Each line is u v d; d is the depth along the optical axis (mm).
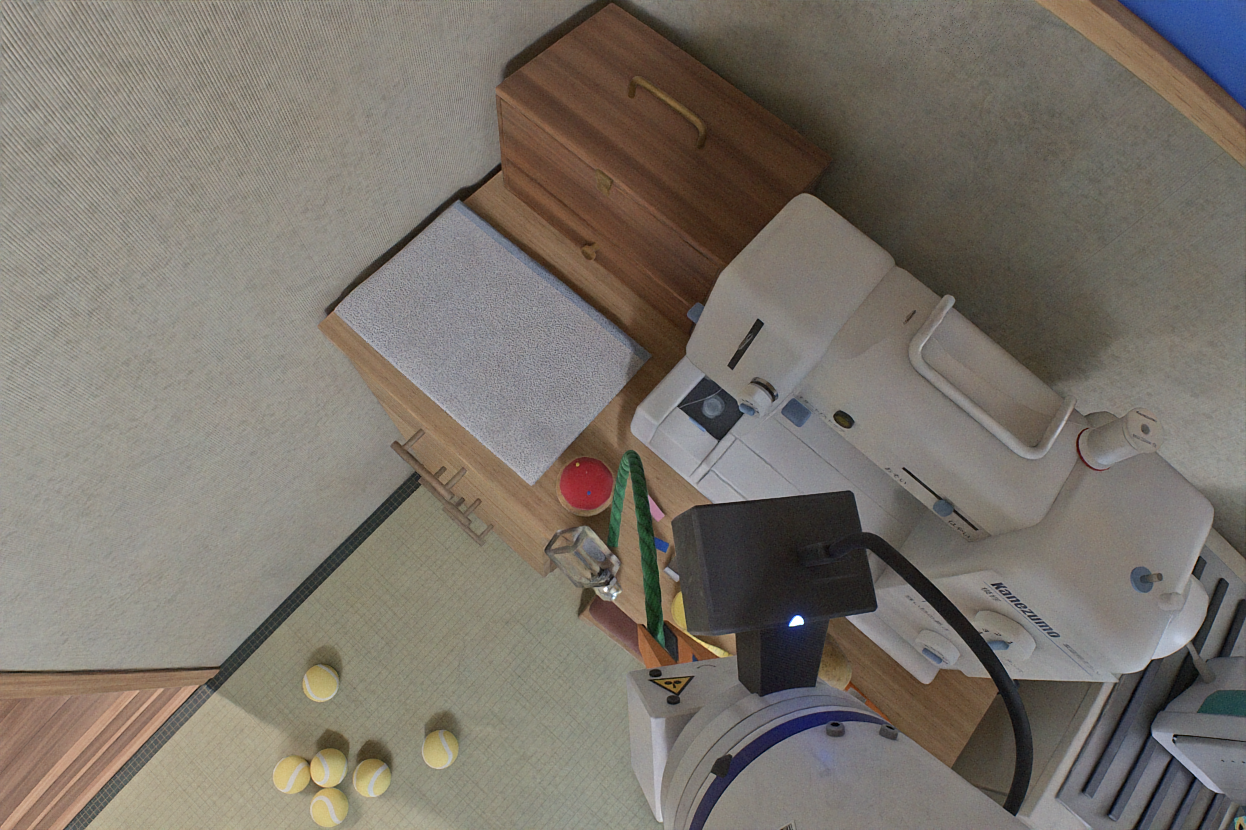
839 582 246
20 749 1148
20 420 507
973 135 592
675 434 644
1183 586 422
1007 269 672
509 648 1304
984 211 643
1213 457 638
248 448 831
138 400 613
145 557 797
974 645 198
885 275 478
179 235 527
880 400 451
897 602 592
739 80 738
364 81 575
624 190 641
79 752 1159
